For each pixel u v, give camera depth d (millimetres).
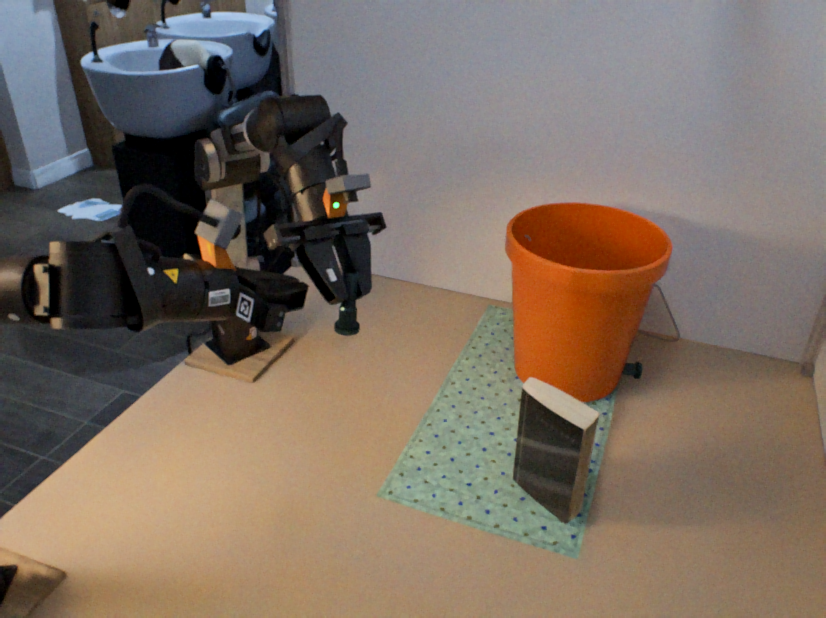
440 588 905
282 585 904
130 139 3298
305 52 1397
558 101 1266
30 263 582
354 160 1475
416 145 1407
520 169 1353
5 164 4236
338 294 794
